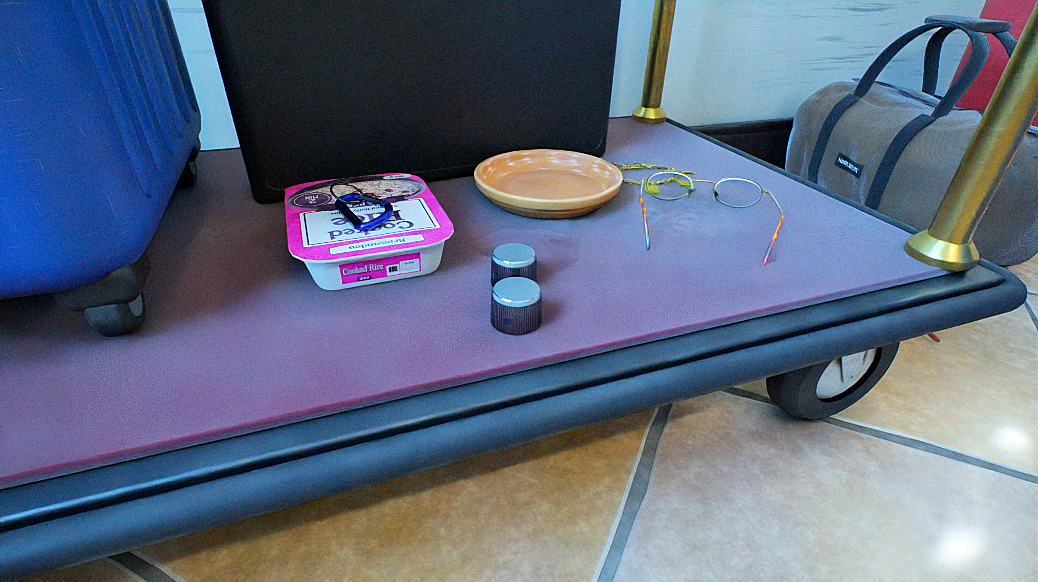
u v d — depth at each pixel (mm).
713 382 365
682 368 365
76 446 288
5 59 257
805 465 550
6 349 355
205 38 756
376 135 567
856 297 445
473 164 630
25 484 276
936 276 474
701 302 419
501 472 536
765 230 532
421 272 440
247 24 474
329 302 409
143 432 297
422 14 527
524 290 376
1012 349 723
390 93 552
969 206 452
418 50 542
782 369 384
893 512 506
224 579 440
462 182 626
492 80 589
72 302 331
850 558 466
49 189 288
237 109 506
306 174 558
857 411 618
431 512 496
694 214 561
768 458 557
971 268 473
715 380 365
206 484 279
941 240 474
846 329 407
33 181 282
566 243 500
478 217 545
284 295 416
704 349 383
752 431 588
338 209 456
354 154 568
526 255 420
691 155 727
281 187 554
